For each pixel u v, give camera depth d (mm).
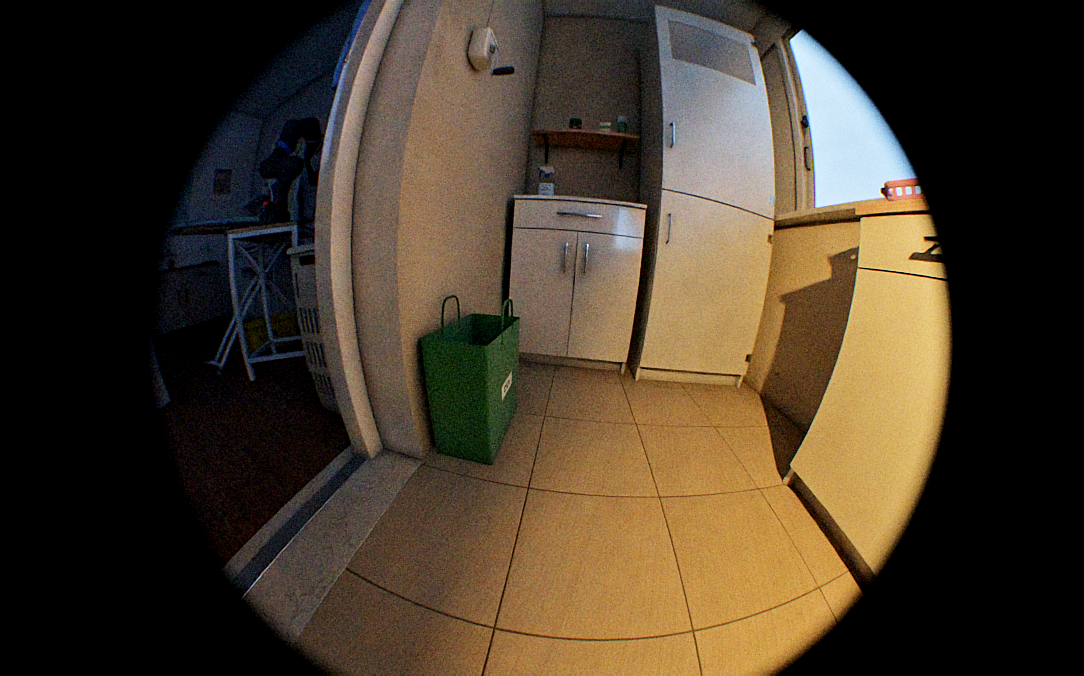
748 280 962
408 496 464
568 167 1305
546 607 276
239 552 153
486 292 991
